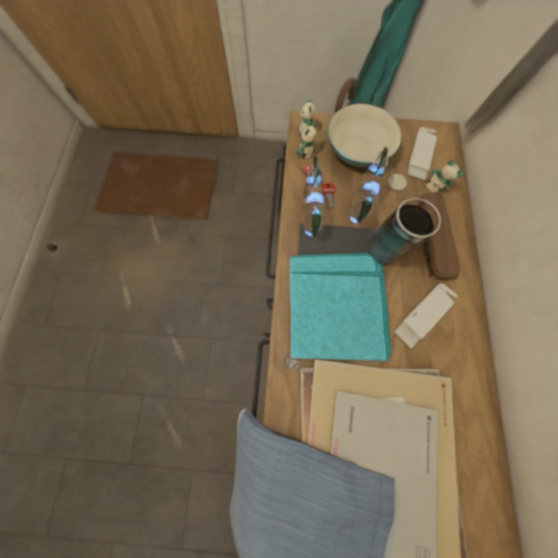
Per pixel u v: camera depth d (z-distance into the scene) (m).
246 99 1.464
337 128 0.561
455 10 0.650
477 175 0.529
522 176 0.428
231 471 1.210
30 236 1.453
